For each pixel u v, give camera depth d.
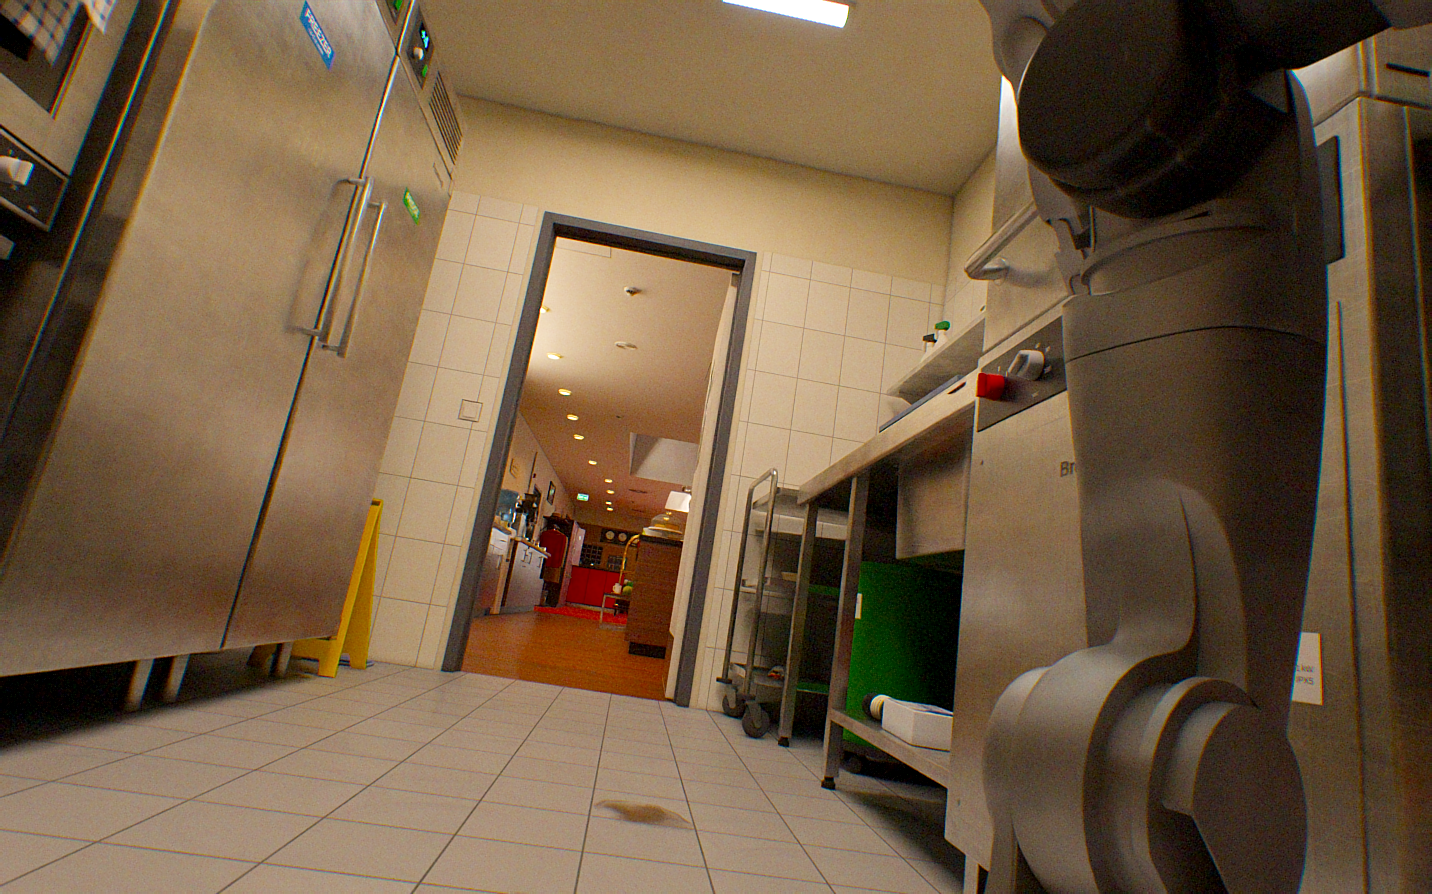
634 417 9.876
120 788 1.111
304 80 1.627
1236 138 0.320
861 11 2.707
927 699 2.154
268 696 1.947
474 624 6.098
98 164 1.208
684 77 3.183
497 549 7.357
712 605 3.143
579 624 9.207
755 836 1.380
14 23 1.008
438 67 2.396
